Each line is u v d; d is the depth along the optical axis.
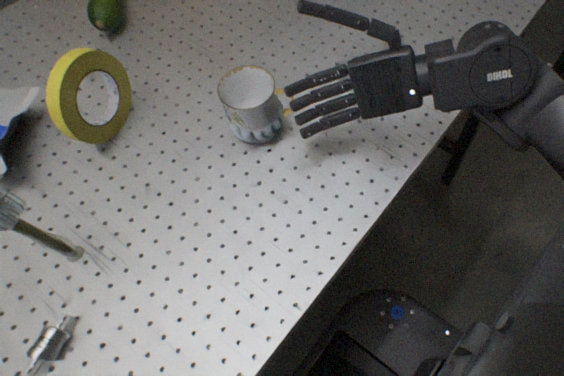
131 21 0.723
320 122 0.533
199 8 0.739
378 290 0.894
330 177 0.573
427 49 0.468
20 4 0.742
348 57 0.681
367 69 0.488
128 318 0.483
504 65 0.425
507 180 1.448
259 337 0.473
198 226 0.538
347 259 0.536
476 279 1.281
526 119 0.474
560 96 0.452
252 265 0.513
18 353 0.465
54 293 0.497
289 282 0.503
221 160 0.586
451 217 1.381
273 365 1.163
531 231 1.357
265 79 0.565
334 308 1.239
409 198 1.414
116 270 0.510
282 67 0.671
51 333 0.448
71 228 0.537
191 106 0.633
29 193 0.561
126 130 0.611
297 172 0.577
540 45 1.764
